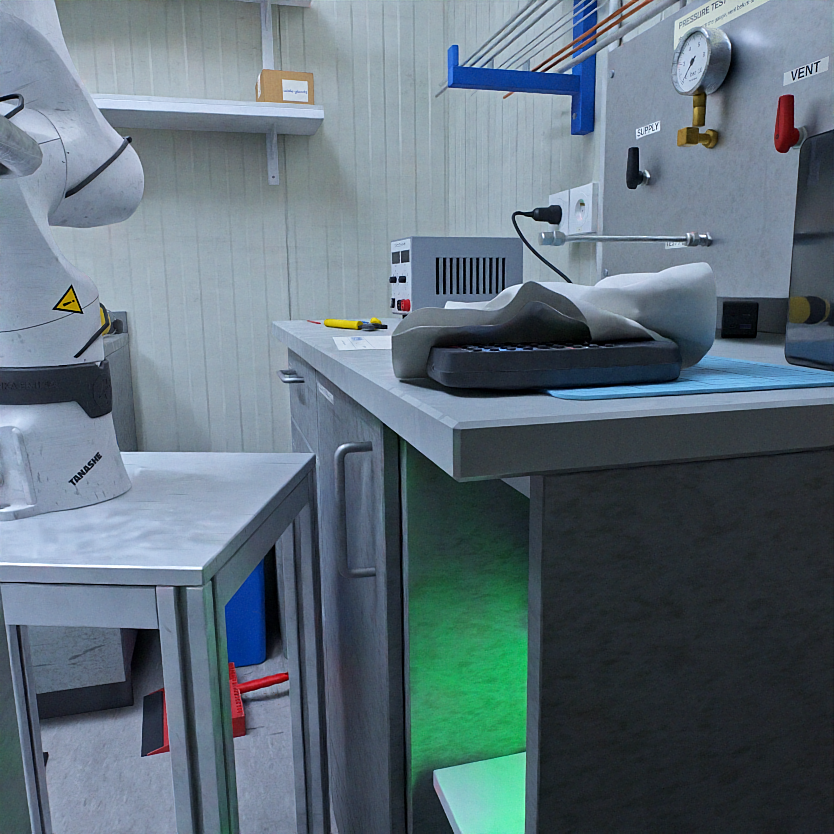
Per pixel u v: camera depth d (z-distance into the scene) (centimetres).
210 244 203.1
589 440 36.1
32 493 68.4
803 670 42.9
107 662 158.4
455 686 68.8
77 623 57.1
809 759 44.3
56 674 155.9
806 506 40.9
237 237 204.8
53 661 155.2
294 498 83.3
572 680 38.5
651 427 37.0
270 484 78.4
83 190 70.7
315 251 211.3
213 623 57.3
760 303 93.5
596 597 38.1
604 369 42.9
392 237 216.7
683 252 79.7
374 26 205.2
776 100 65.3
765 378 46.3
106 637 157.4
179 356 205.9
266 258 207.9
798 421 39.5
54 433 69.6
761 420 38.8
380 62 207.3
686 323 48.2
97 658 157.7
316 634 93.7
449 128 215.1
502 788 66.9
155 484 79.1
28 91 69.7
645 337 48.2
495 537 67.3
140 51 190.4
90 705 165.7
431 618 66.9
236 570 63.3
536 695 38.5
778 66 64.8
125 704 167.9
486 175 188.6
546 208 137.3
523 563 68.6
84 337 71.2
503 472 35.1
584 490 36.8
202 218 201.4
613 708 39.6
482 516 66.6
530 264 165.6
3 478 69.2
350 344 81.8
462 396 42.4
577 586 37.6
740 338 84.1
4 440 68.4
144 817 132.5
